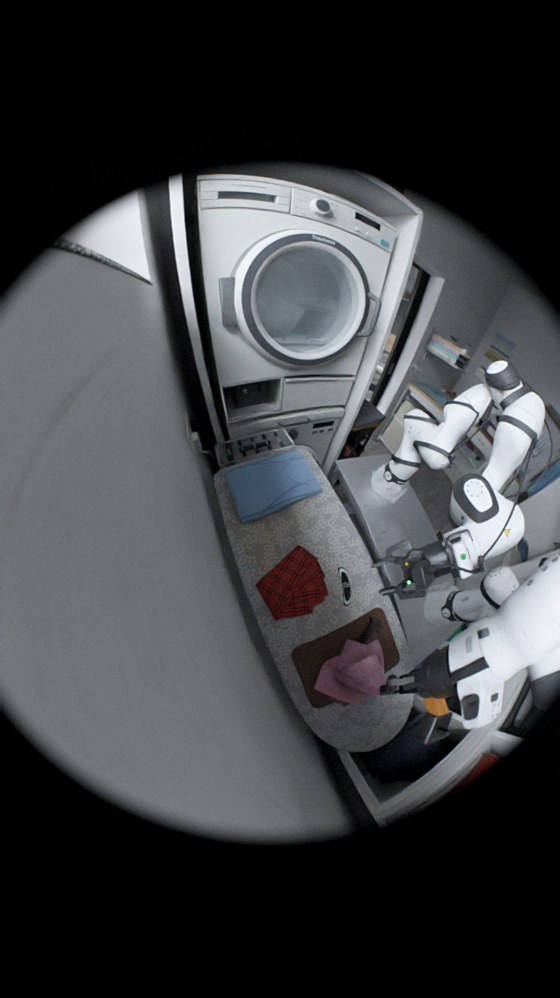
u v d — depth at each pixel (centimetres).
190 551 22.6
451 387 142.5
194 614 15.6
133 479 12.8
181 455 33.2
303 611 37.7
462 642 9.5
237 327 34.9
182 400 47.5
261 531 47.9
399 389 132.5
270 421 70.5
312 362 47.8
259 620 37.1
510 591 17.1
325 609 38.7
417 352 92.8
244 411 67.3
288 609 37.7
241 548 45.5
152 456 18.2
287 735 16.1
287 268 38.2
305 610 37.8
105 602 5.8
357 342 46.7
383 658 29.7
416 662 38.5
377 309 28.8
